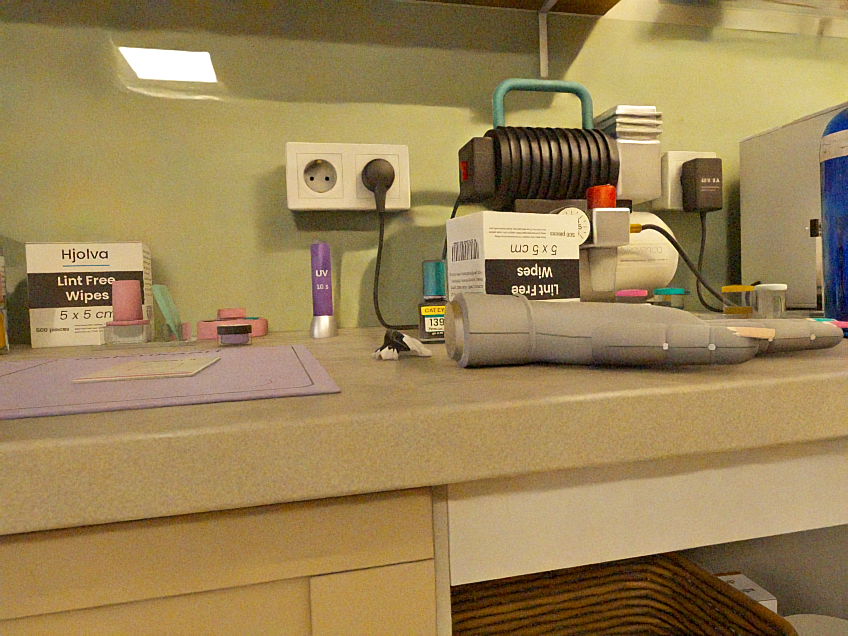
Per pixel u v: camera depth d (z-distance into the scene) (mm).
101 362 407
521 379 273
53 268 610
